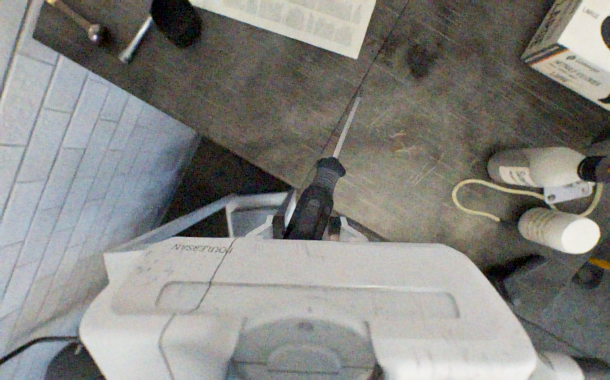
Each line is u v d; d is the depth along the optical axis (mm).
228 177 1394
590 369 88
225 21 436
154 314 87
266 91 454
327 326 81
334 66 444
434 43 433
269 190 1399
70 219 792
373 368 91
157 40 445
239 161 1376
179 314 86
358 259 125
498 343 83
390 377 79
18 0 424
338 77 447
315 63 444
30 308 836
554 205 474
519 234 486
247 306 99
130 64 453
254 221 1172
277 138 468
